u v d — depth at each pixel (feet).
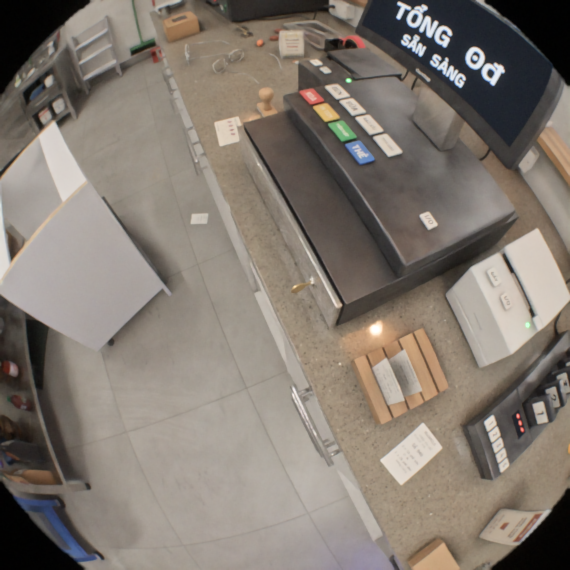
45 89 5.236
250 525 3.655
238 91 2.403
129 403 4.315
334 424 1.496
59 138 2.803
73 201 2.453
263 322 4.758
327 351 1.629
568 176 1.422
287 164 1.646
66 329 3.422
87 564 2.723
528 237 1.399
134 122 6.571
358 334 1.656
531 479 1.233
